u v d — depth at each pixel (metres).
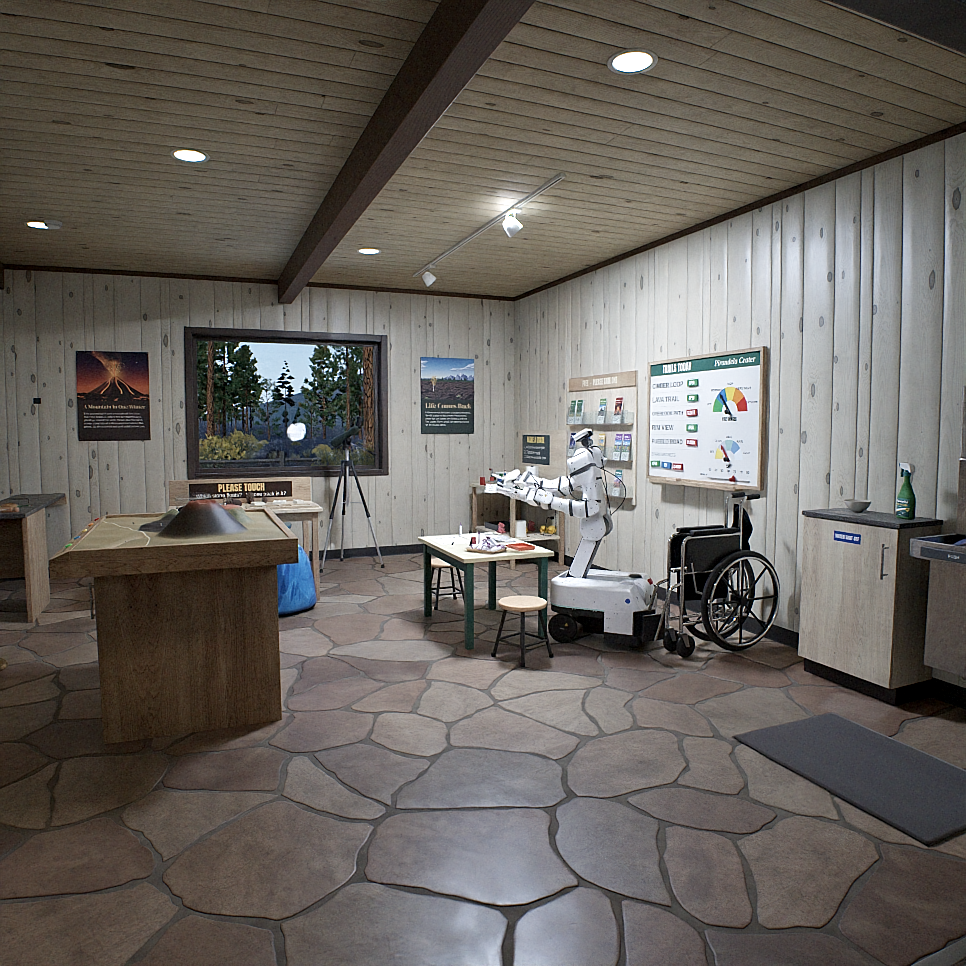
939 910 1.816
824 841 2.167
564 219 4.746
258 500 5.653
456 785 2.562
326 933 1.777
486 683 3.610
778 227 4.162
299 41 2.495
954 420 3.205
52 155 3.484
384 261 5.952
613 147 3.497
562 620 4.277
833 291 3.815
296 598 4.890
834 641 3.501
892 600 3.191
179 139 3.346
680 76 2.757
